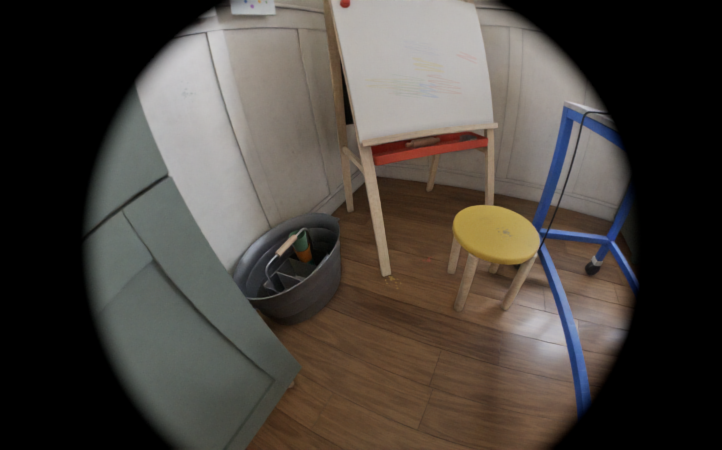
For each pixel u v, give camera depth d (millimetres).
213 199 684
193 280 266
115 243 168
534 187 1165
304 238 842
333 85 762
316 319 799
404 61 601
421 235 1087
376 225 813
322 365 665
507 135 1073
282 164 923
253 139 762
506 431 438
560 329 617
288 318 745
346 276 944
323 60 942
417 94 655
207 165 633
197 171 608
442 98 679
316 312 812
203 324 296
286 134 896
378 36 550
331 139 1175
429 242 1043
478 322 707
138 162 174
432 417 511
